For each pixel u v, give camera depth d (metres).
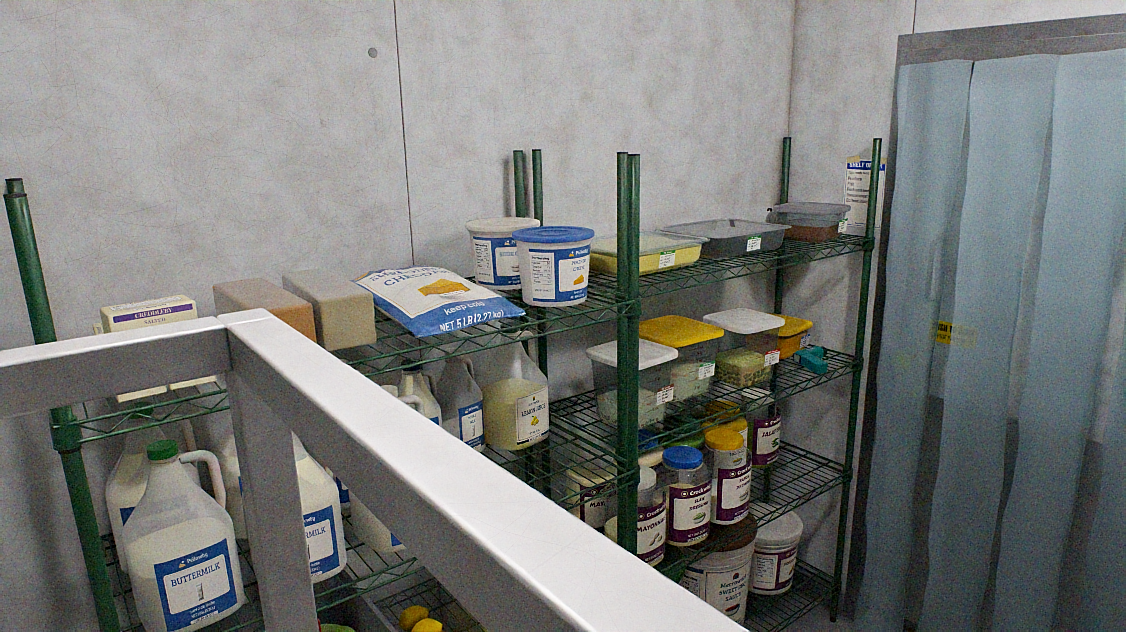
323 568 1.260
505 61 1.781
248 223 1.496
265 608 0.408
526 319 1.917
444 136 1.723
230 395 0.377
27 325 1.298
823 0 2.305
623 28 1.979
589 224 2.044
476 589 0.172
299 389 0.267
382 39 1.587
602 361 1.835
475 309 1.373
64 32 1.246
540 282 1.484
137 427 1.008
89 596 1.450
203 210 1.439
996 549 2.276
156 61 1.338
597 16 1.919
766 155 2.449
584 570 0.154
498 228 1.603
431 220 1.747
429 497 0.187
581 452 2.083
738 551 2.221
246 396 0.367
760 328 2.071
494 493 0.187
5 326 1.279
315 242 1.588
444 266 1.793
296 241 1.563
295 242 1.562
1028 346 2.101
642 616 0.139
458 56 1.703
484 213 1.831
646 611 0.140
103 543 1.414
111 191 1.337
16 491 1.338
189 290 1.453
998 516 2.254
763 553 2.480
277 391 0.294
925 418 2.394
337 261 1.626
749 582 2.544
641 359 1.819
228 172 1.453
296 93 1.501
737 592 2.274
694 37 2.143
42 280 0.914
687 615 0.139
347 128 1.580
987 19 1.934
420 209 1.723
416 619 1.700
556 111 1.901
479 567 0.168
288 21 1.463
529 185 1.896
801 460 2.701
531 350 1.826
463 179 1.776
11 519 1.341
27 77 1.227
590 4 1.898
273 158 1.500
